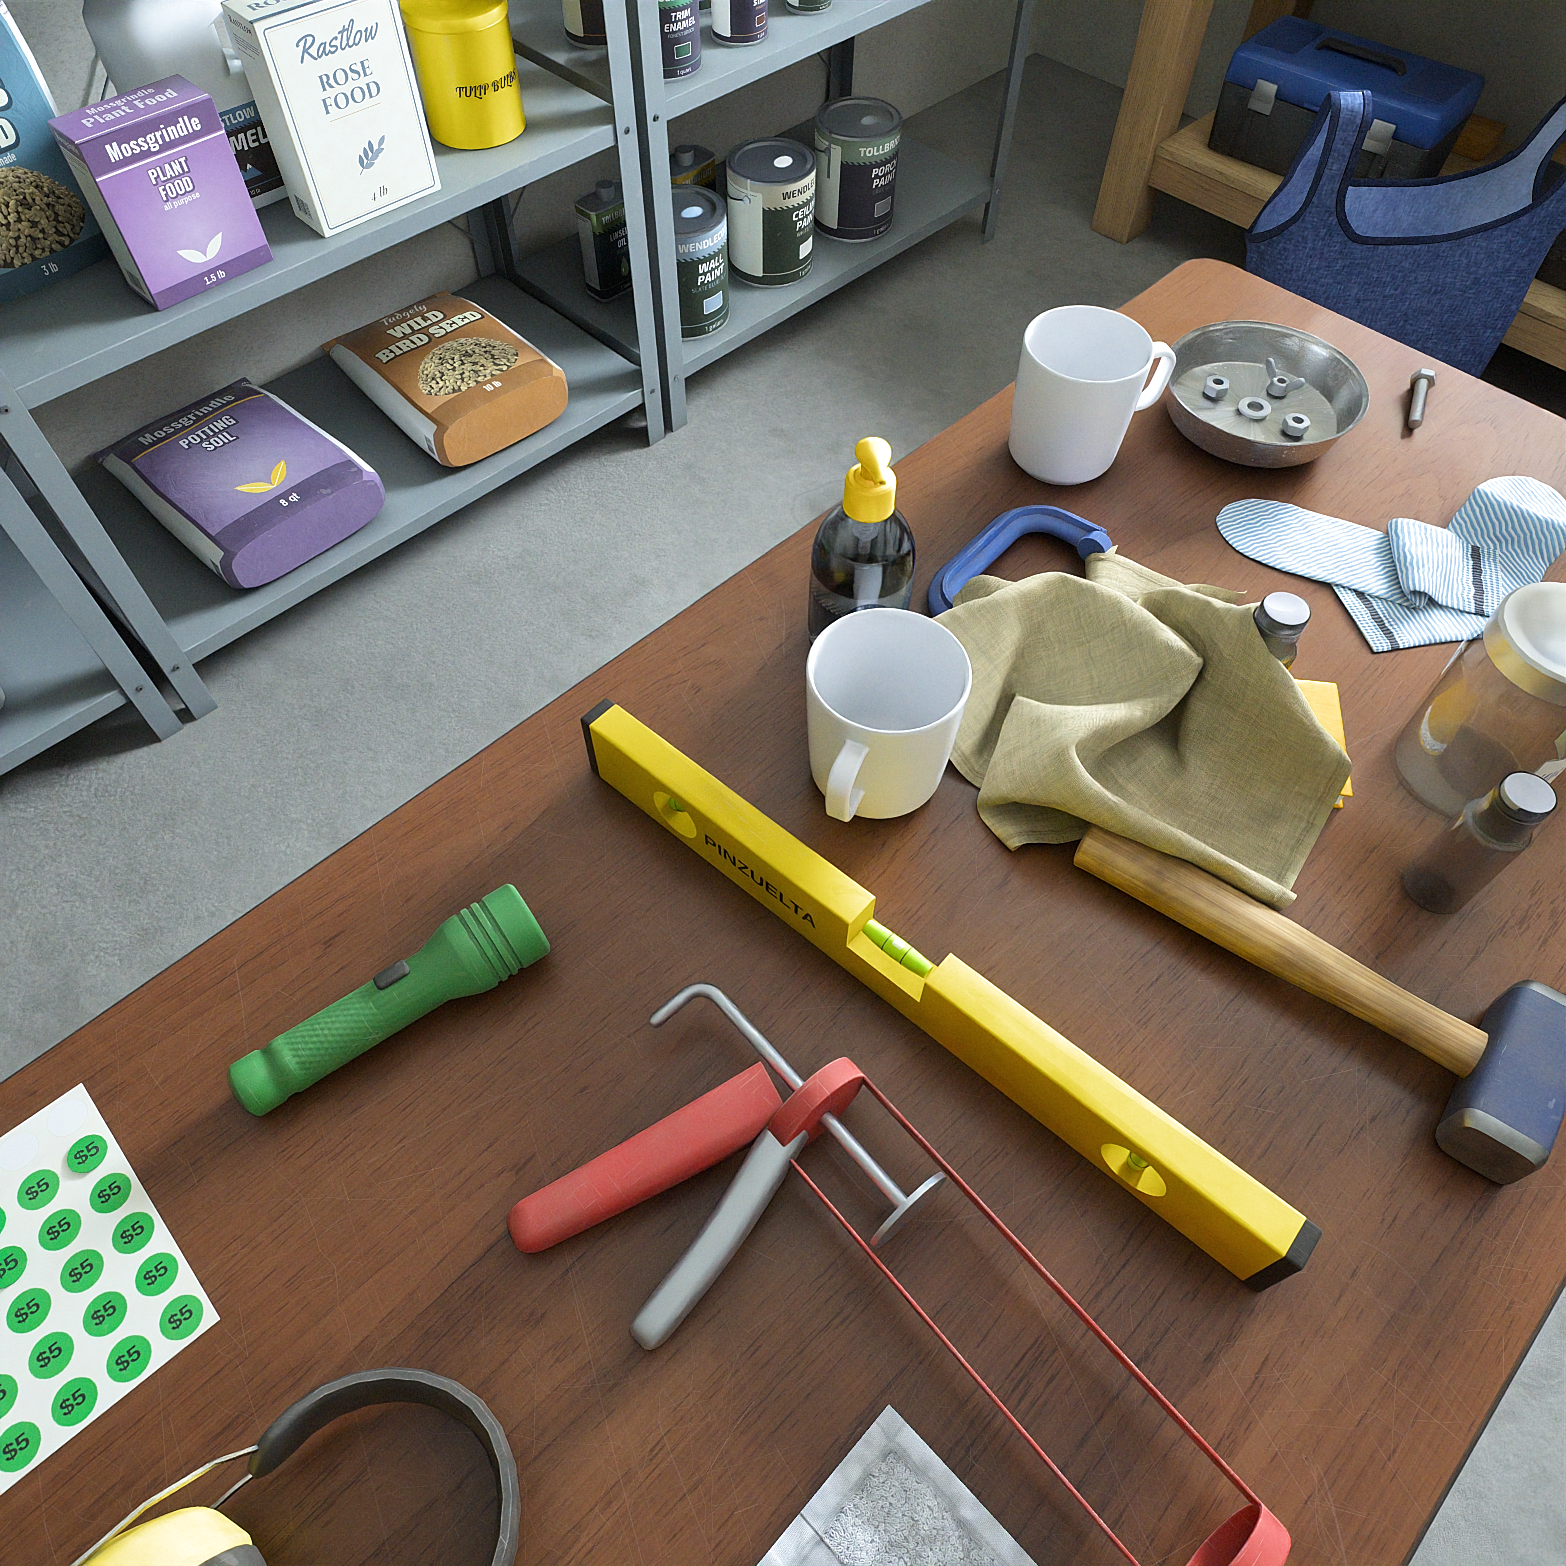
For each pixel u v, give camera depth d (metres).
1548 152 1.694
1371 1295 0.522
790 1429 0.490
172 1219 0.539
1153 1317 0.516
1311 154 1.683
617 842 0.660
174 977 0.610
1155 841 0.614
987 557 0.775
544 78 1.619
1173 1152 0.507
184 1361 0.504
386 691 1.673
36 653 1.555
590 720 0.646
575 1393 0.498
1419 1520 0.473
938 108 2.705
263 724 1.637
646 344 1.836
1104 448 0.805
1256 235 1.731
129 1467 0.481
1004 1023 0.542
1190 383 0.890
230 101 1.314
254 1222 0.538
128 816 1.546
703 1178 0.551
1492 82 2.230
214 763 1.597
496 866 0.650
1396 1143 0.562
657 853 0.656
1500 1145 0.527
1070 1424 0.492
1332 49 2.051
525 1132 0.563
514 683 1.683
